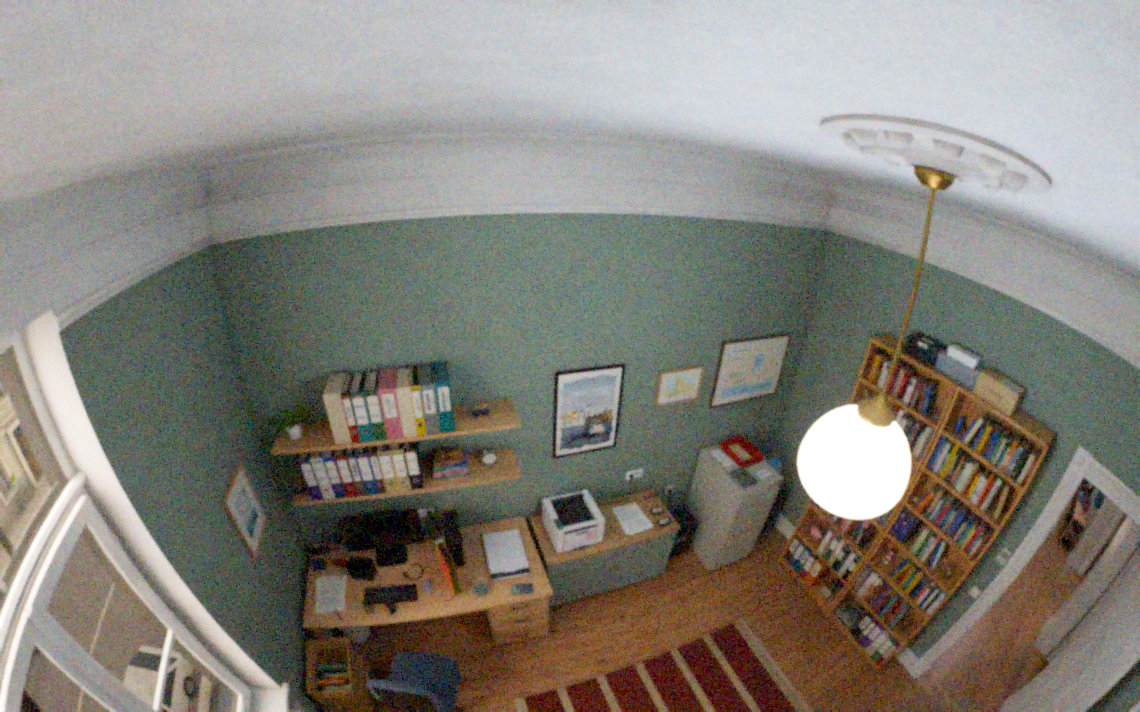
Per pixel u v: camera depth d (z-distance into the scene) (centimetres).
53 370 63.6
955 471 184.8
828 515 293.9
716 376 323.7
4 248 34.3
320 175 181.2
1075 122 14.4
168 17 16.1
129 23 13.3
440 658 219.4
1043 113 18.1
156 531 99.9
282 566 213.8
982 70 19.0
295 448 207.4
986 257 172.9
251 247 183.3
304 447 209.3
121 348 96.7
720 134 128.4
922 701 172.1
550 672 256.7
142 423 106.0
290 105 66.4
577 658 268.5
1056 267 121.4
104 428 82.1
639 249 258.8
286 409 224.9
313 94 61.2
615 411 303.5
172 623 102.3
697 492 359.8
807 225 295.1
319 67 45.0
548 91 79.0
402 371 232.3
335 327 217.5
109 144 43.7
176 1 14.5
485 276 235.1
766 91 56.7
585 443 306.9
